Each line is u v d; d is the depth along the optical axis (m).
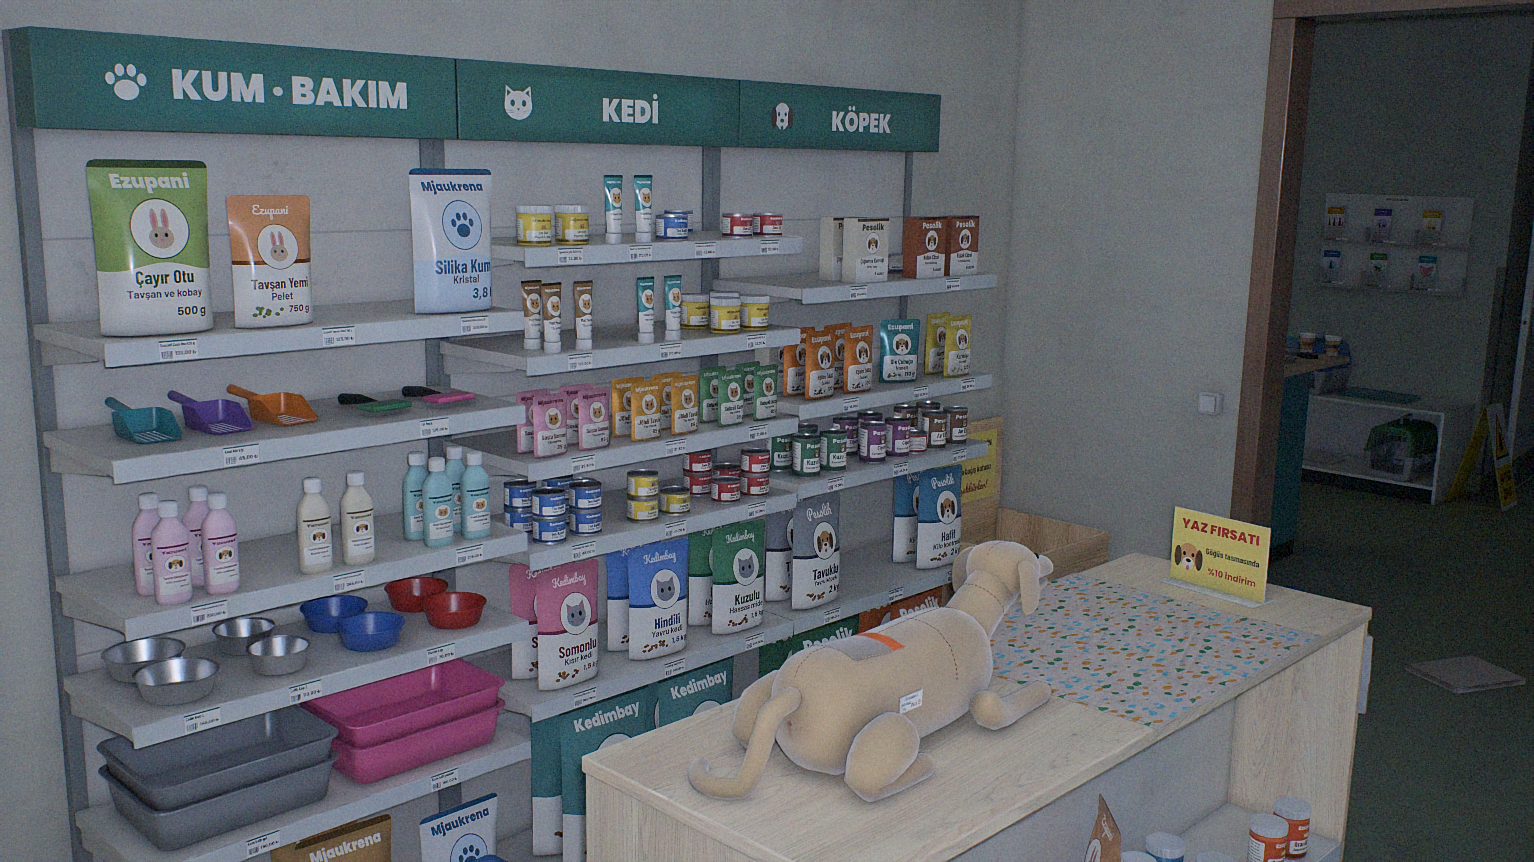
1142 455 4.495
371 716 3.046
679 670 3.363
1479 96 7.687
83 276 2.566
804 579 3.707
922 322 4.464
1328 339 6.279
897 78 4.197
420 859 3.312
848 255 3.663
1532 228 7.949
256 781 2.642
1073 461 4.682
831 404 3.624
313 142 2.850
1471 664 5.113
